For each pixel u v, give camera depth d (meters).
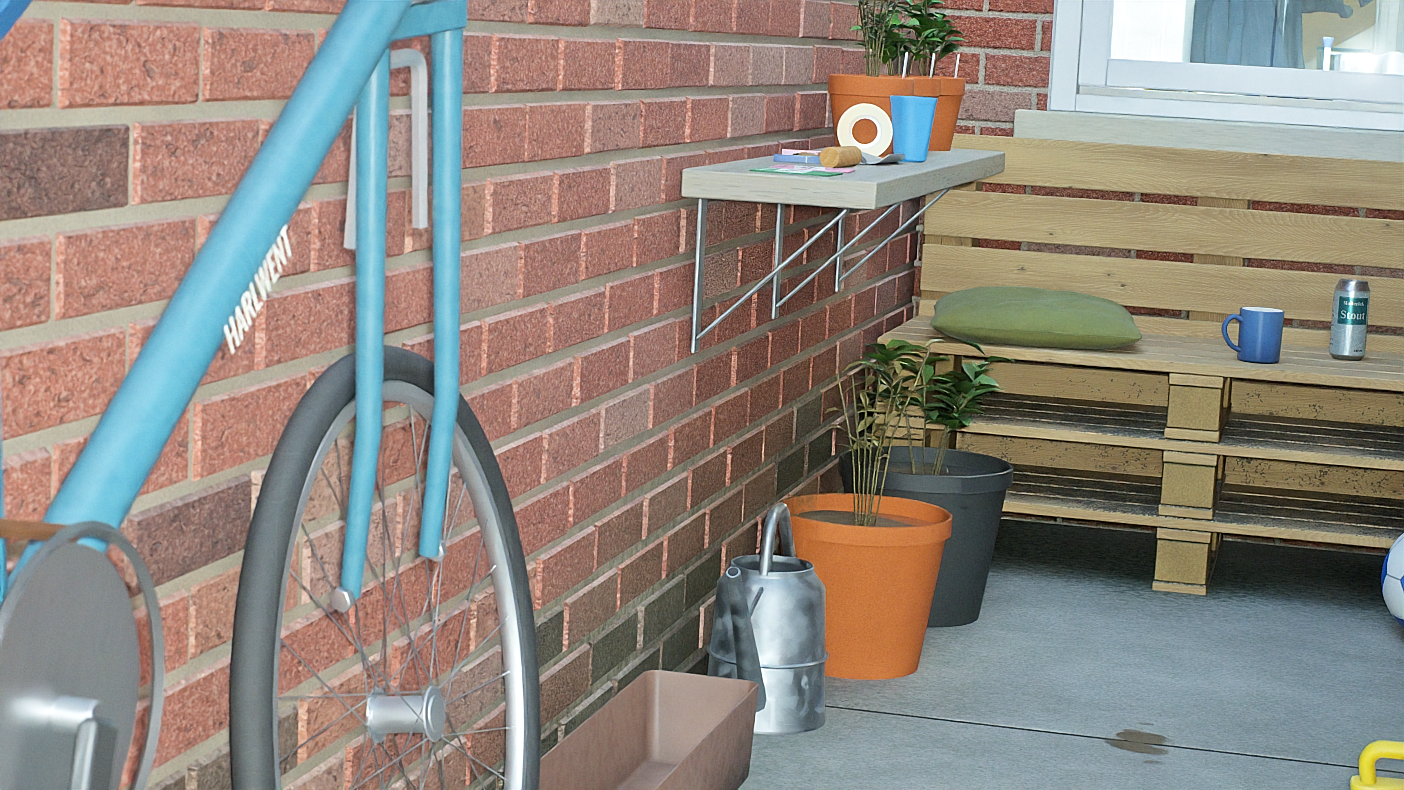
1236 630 4.327
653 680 3.359
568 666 3.033
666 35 3.240
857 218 4.579
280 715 2.201
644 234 3.201
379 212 1.689
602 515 3.144
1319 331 4.919
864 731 3.580
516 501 2.806
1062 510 4.649
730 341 3.723
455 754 2.652
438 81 1.753
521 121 2.683
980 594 4.288
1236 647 4.201
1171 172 4.953
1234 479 4.998
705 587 3.685
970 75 5.158
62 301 1.761
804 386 4.243
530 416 2.812
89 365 1.806
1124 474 5.039
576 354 2.977
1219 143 4.997
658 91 3.226
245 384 2.082
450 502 2.579
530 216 2.747
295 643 2.212
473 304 2.591
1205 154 4.931
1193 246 4.960
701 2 3.374
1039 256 5.041
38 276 1.723
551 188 2.810
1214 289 4.960
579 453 3.003
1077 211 5.010
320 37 2.164
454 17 1.730
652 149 3.222
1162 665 4.052
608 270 3.055
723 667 3.562
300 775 2.267
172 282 1.924
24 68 1.682
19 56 1.674
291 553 2.074
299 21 2.123
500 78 2.613
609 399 3.130
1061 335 4.636
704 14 3.395
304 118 1.532
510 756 2.589
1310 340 4.925
